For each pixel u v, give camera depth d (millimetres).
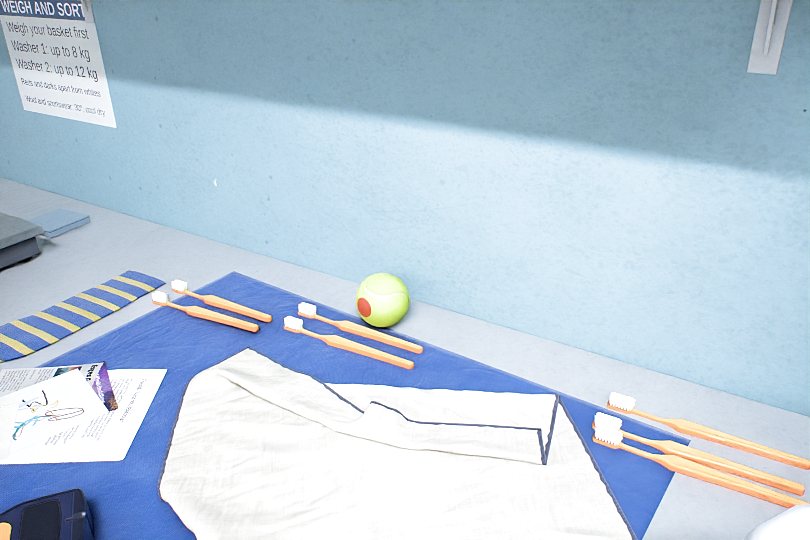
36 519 527
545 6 655
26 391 720
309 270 981
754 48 570
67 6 1064
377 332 810
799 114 573
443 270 853
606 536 535
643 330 732
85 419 677
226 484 593
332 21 799
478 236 803
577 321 773
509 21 681
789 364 659
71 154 1224
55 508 537
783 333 651
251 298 905
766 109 585
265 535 538
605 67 646
